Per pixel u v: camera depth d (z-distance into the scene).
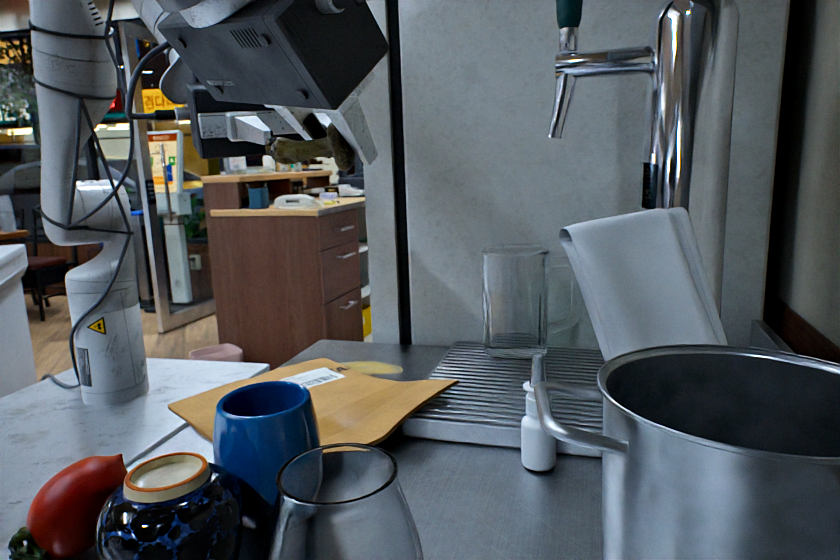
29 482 0.690
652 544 0.303
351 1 0.272
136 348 0.921
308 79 0.299
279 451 0.438
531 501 0.483
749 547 0.271
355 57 0.310
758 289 0.767
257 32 0.292
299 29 0.284
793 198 0.768
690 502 0.283
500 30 0.797
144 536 0.360
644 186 0.599
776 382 0.382
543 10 0.777
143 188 4.075
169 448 0.598
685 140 0.557
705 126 0.552
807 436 0.374
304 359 0.851
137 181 4.075
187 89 0.472
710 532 0.279
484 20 0.801
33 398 0.943
